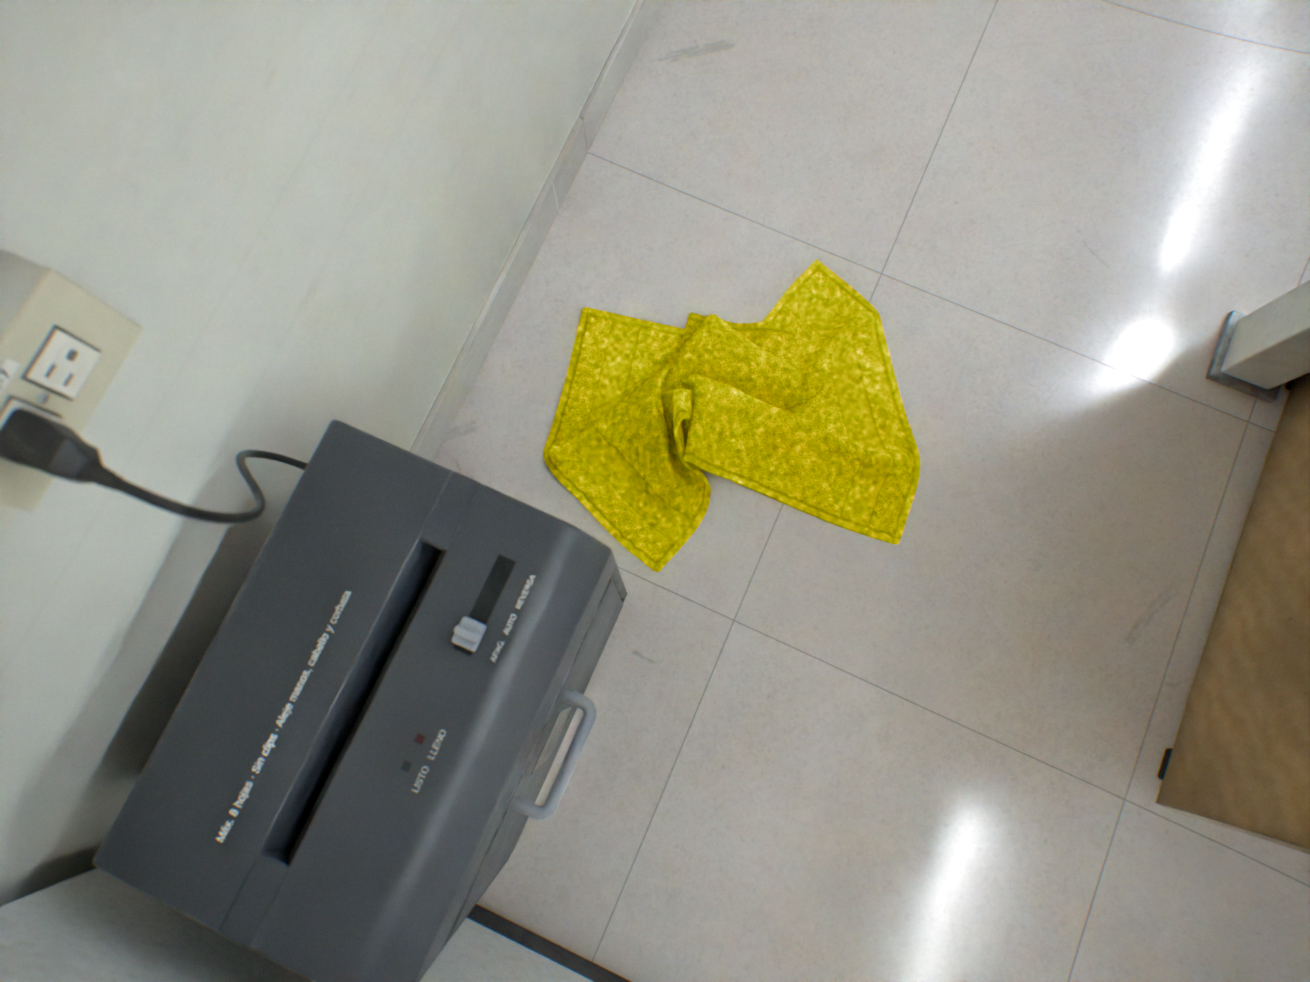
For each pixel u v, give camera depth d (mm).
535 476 1099
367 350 825
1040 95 1199
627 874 1005
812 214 1167
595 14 1029
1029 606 1062
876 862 1006
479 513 614
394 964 573
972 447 1102
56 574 551
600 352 1127
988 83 1204
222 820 577
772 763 1028
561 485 1097
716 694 1044
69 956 579
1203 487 1090
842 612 1063
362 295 773
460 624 589
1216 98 1195
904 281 1147
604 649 1056
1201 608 1060
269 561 616
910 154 1183
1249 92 1195
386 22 641
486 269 1028
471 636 579
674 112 1199
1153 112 1192
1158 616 1059
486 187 933
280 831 581
